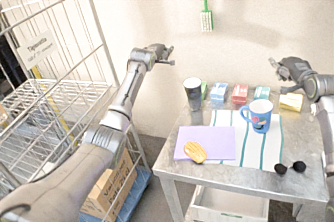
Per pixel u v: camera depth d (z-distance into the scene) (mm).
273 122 934
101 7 1135
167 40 1132
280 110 981
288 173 745
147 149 1810
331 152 489
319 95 531
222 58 1087
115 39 1240
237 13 921
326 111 514
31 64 736
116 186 1455
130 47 1240
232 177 780
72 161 452
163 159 894
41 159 2262
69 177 399
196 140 925
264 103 888
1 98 2698
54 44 815
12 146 2509
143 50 760
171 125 1528
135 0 1047
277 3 832
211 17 953
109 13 1143
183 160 874
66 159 479
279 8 841
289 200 698
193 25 1031
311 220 745
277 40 928
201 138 928
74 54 1429
